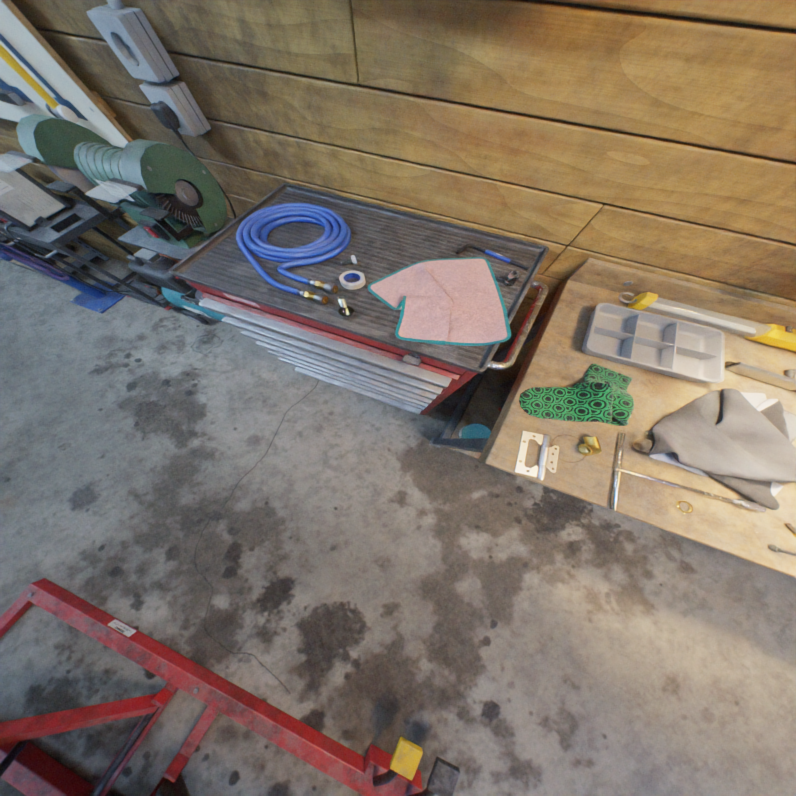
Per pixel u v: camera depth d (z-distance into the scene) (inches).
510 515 44.83
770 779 32.85
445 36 12.39
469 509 45.17
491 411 44.60
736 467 14.75
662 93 11.73
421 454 48.92
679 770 33.12
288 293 18.42
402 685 36.15
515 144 15.39
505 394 39.03
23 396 53.19
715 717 35.06
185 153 18.41
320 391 54.00
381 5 12.19
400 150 17.97
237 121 20.17
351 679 36.37
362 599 40.01
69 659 37.05
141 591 40.26
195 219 21.67
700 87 11.22
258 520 44.31
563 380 18.55
